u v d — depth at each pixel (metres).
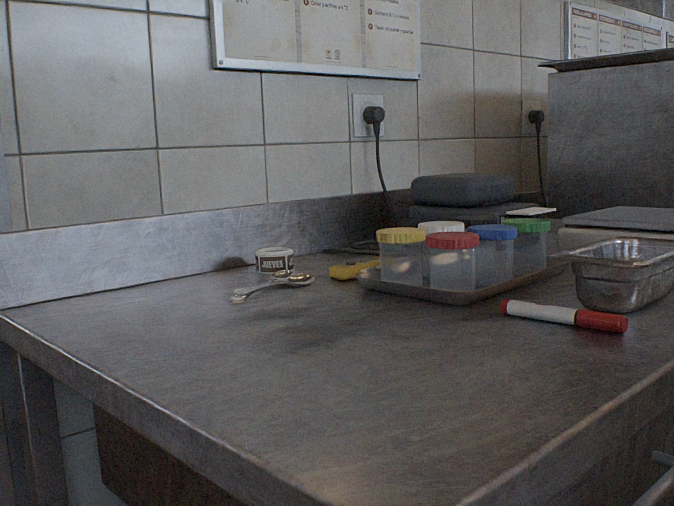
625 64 1.240
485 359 0.571
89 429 0.956
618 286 0.678
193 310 0.794
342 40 1.203
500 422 0.440
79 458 0.946
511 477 0.375
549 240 1.232
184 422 0.467
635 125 1.247
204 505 0.568
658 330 0.631
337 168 1.244
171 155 1.007
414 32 1.334
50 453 0.847
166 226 0.981
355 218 1.248
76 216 0.915
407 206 1.346
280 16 1.103
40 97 0.866
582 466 0.437
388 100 1.322
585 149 1.330
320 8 1.161
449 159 1.471
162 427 0.494
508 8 1.580
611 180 1.298
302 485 0.370
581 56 1.811
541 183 1.687
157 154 0.994
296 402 0.492
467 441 0.414
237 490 0.423
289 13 1.115
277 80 1.131
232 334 0.683
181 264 1.004
